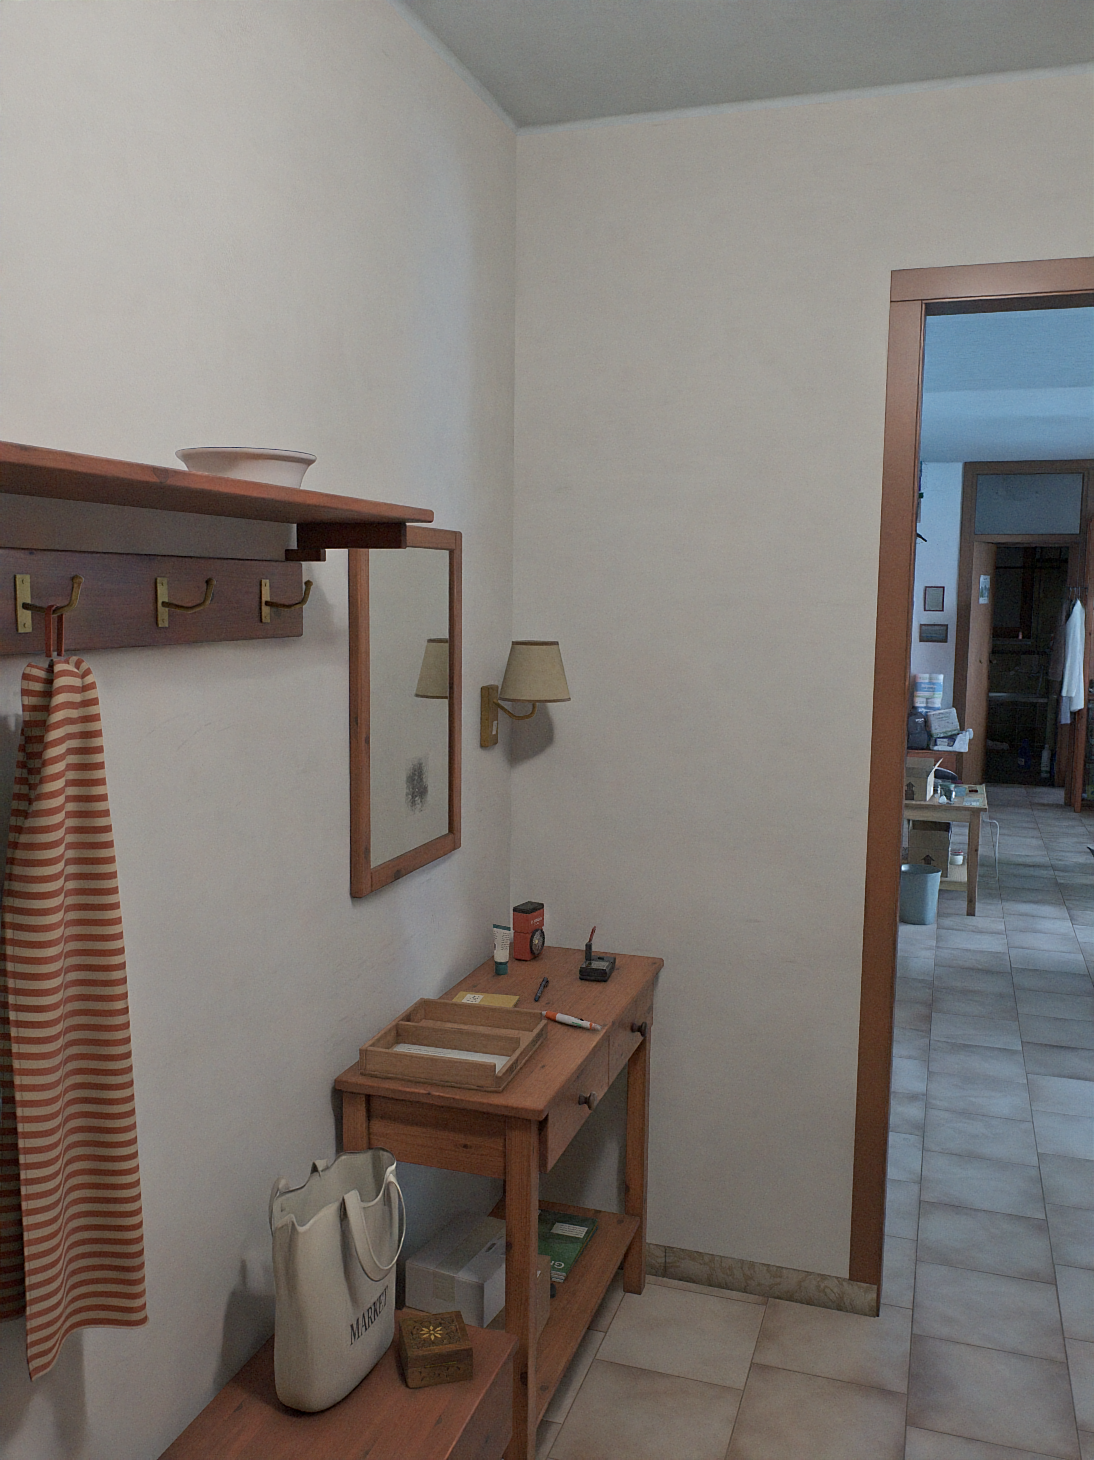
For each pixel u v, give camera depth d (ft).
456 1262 7.632
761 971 9.496
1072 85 8.196
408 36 7.565
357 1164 6.614
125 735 5.288
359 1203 5.936
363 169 7.093
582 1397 8.495
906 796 21.618
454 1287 7.494
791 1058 9.494
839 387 8.863
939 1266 10.205
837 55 8.052
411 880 8.203
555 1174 10.226
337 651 7.069
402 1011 8.165
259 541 6.227
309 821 6.851
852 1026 9.319
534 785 9.922
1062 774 35.778
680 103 8.874
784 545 9.102
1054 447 29.220
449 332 8.374
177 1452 5.696
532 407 9.596
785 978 9.442
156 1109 5.626
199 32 5.551
